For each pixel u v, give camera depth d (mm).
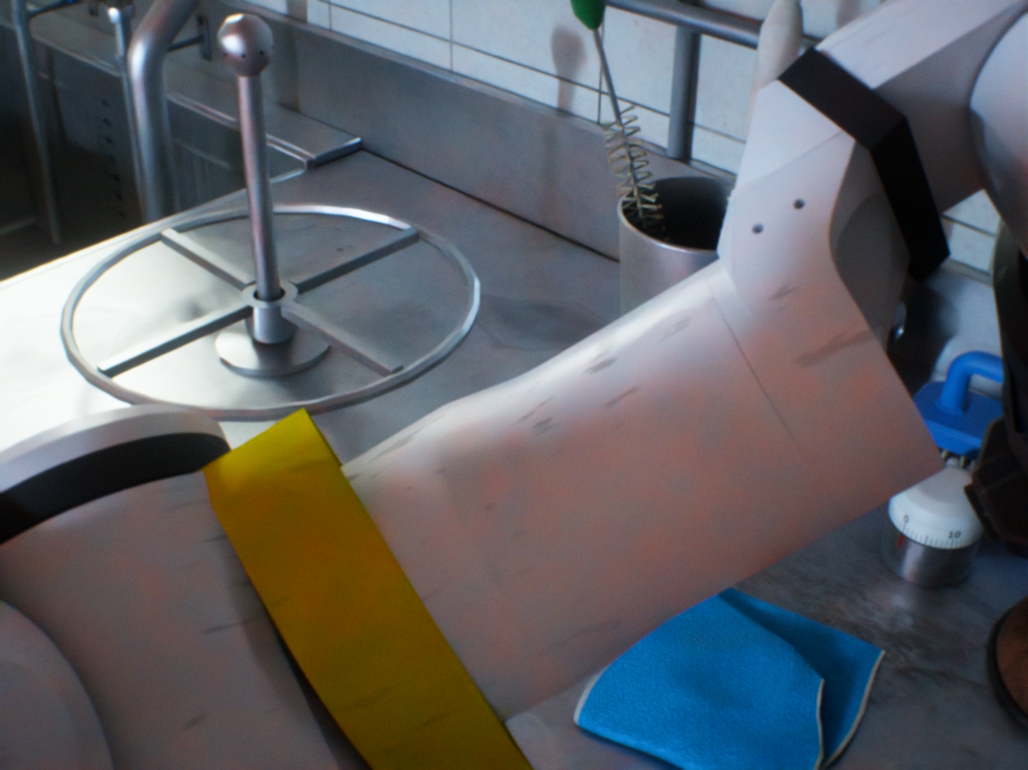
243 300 1027
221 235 1232
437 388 1011
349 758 265
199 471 277
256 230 993
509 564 257
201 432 286
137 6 1642
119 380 1017
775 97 264
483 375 1028
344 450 942
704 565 259
